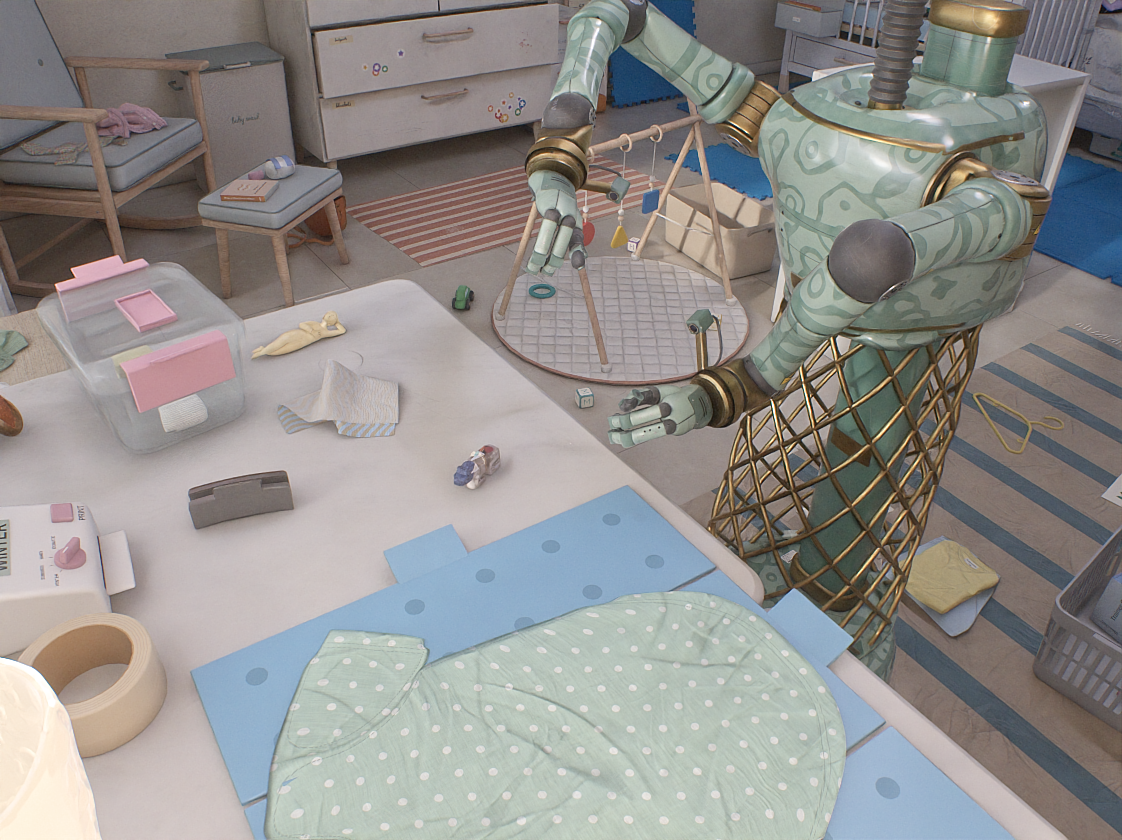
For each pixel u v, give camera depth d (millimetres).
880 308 1030
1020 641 1676
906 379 1219
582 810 592
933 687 1587
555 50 3704
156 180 2725
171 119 2856
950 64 999
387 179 3663
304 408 983
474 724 647
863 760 630
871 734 656
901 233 734
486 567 785
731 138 1117
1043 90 2262
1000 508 2000
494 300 2794
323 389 974
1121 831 1353
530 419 983
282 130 3403
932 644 1670
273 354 1081
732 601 756
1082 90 2362
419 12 3337
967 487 2059
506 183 3628
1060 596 1519
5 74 2593
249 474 840
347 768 615
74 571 705
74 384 1028
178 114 3491
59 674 669
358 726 644
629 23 1008
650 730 645
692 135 2600
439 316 1173
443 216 3334
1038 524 1955
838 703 670
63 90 2814
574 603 752
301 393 1019
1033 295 2899
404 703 661
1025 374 2478
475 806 593
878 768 624
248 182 2649
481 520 846
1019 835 588
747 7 4901
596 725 648
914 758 631
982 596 1757
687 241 3046
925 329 1073
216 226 2619
